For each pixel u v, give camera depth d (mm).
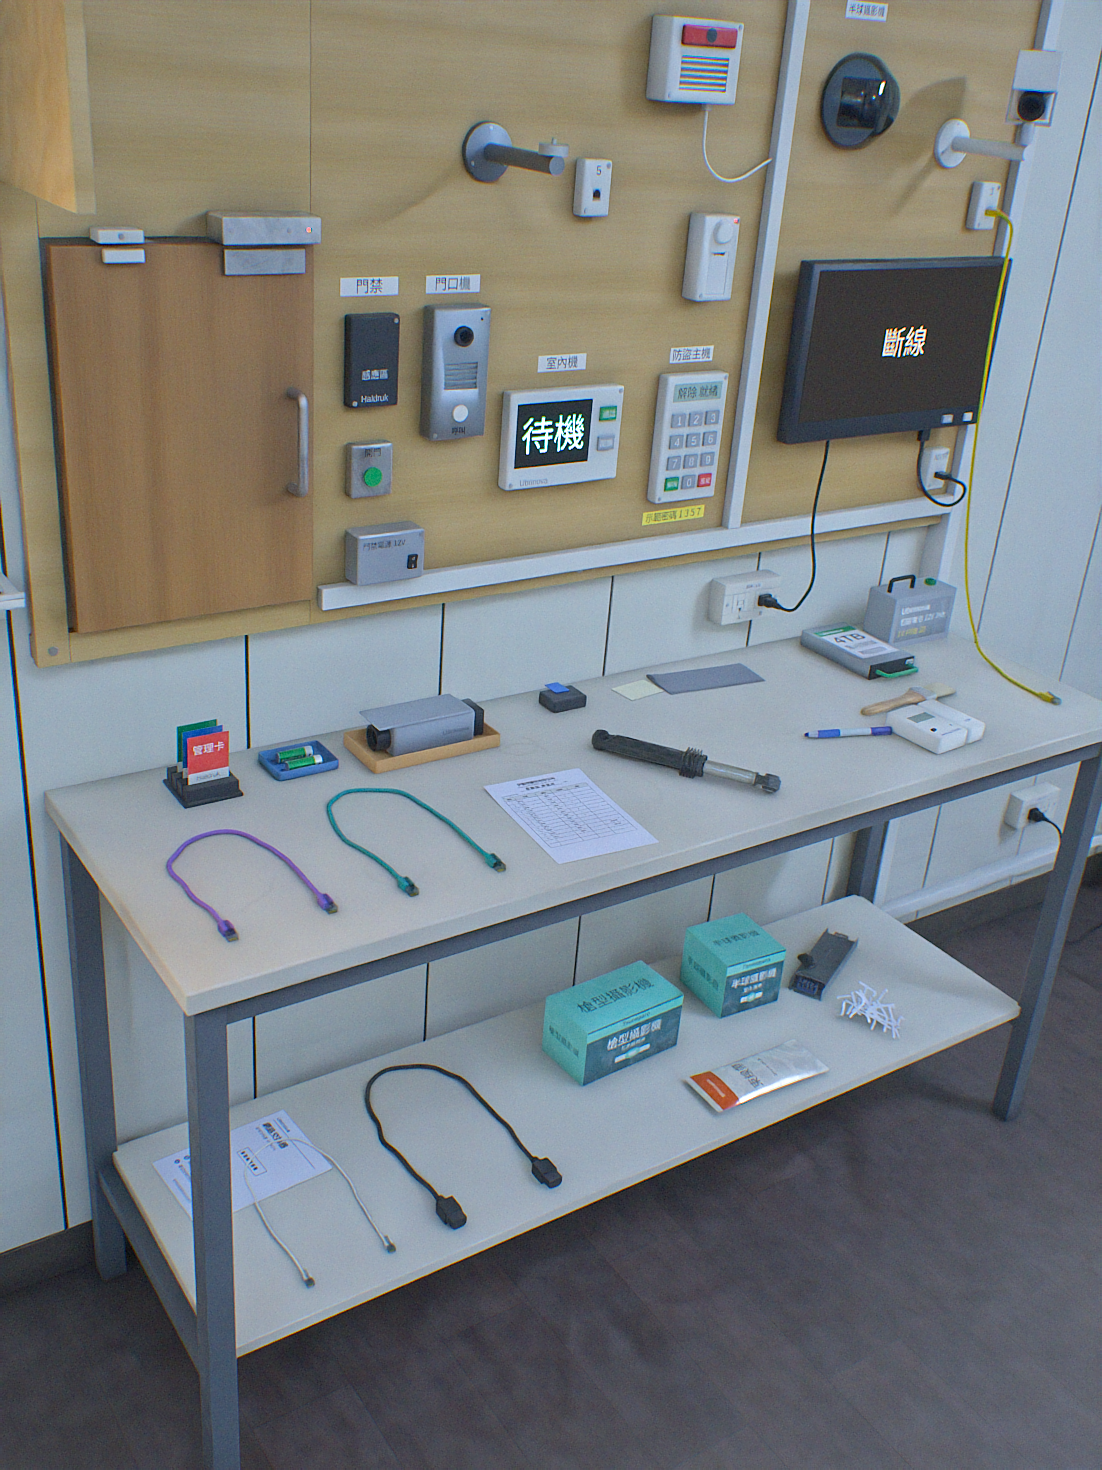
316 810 1872
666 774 2036
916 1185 2511
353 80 1699
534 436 2012
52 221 1577
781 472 2338
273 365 1761
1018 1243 2405
